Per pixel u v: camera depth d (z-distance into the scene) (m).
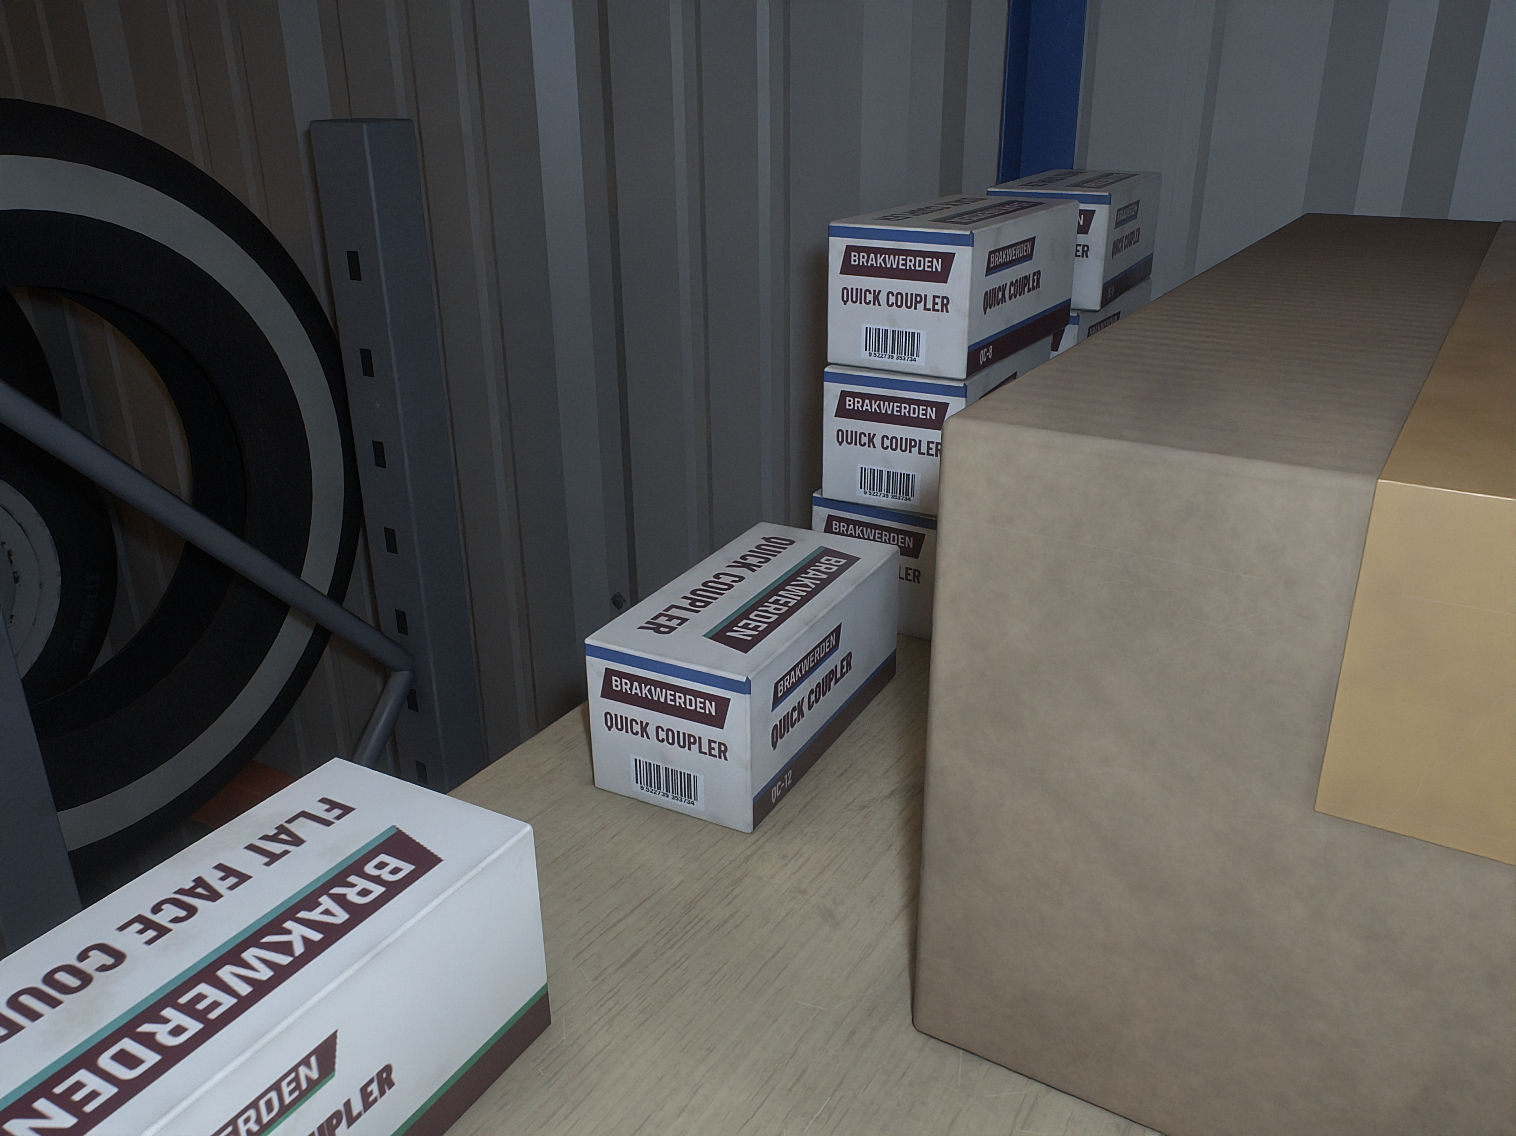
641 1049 0.321
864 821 0.417
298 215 1.217
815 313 0.952
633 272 1.029
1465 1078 0.247
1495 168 0.694
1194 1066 0.281
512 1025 0.312
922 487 0.519
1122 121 0.789
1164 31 0.759
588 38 1.001
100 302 1.060
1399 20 0.713
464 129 1.073
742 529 1.059
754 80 0.913
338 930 0.268
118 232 0.964
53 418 0.746
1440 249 0.483
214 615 1.234
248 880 0.285
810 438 0.992
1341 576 0.228
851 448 0.529
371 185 0.892
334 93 1.167
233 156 1.238
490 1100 0.306
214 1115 0.230
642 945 0.359
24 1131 0.218
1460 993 0.242
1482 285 0.403
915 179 0.897
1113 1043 0.291
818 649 0.434
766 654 0.402
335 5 1.130
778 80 0.908
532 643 1.248
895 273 0.496
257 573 0.894
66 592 1.276
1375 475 0.222
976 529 0.266
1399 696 0.229
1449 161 0.708
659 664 0.402
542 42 1.006
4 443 1.187
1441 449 0.235
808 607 0.437
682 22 0.933
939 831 0.298
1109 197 0.609
